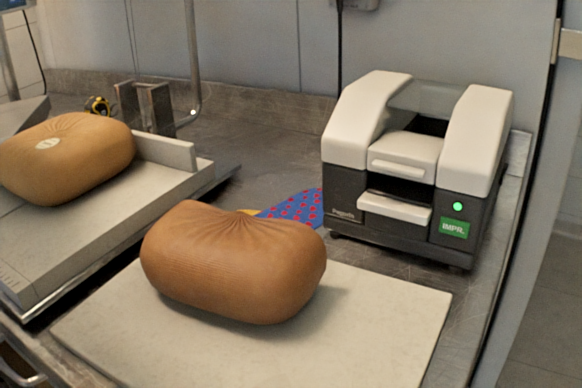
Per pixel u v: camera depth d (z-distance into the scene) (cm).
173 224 44.7
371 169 50.0
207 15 89.4
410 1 67.4
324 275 48.9
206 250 41.0
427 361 37.8
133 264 51.6
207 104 99.1
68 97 124.8
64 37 119.5
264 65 88.1
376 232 53.8
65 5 112.7
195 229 43.8
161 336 41.5
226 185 71.0
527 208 88.0
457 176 44.8
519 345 142.9
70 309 46.7
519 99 65.4
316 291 46.7
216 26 89.6
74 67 123.1
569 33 62.3
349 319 42.9
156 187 60.9
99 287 50.1
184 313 44.4
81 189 57.6
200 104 87.0
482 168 43.3
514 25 60.5
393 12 69.7
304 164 76.4
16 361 115.9
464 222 46.6
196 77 84.2
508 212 60.6
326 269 49.8
